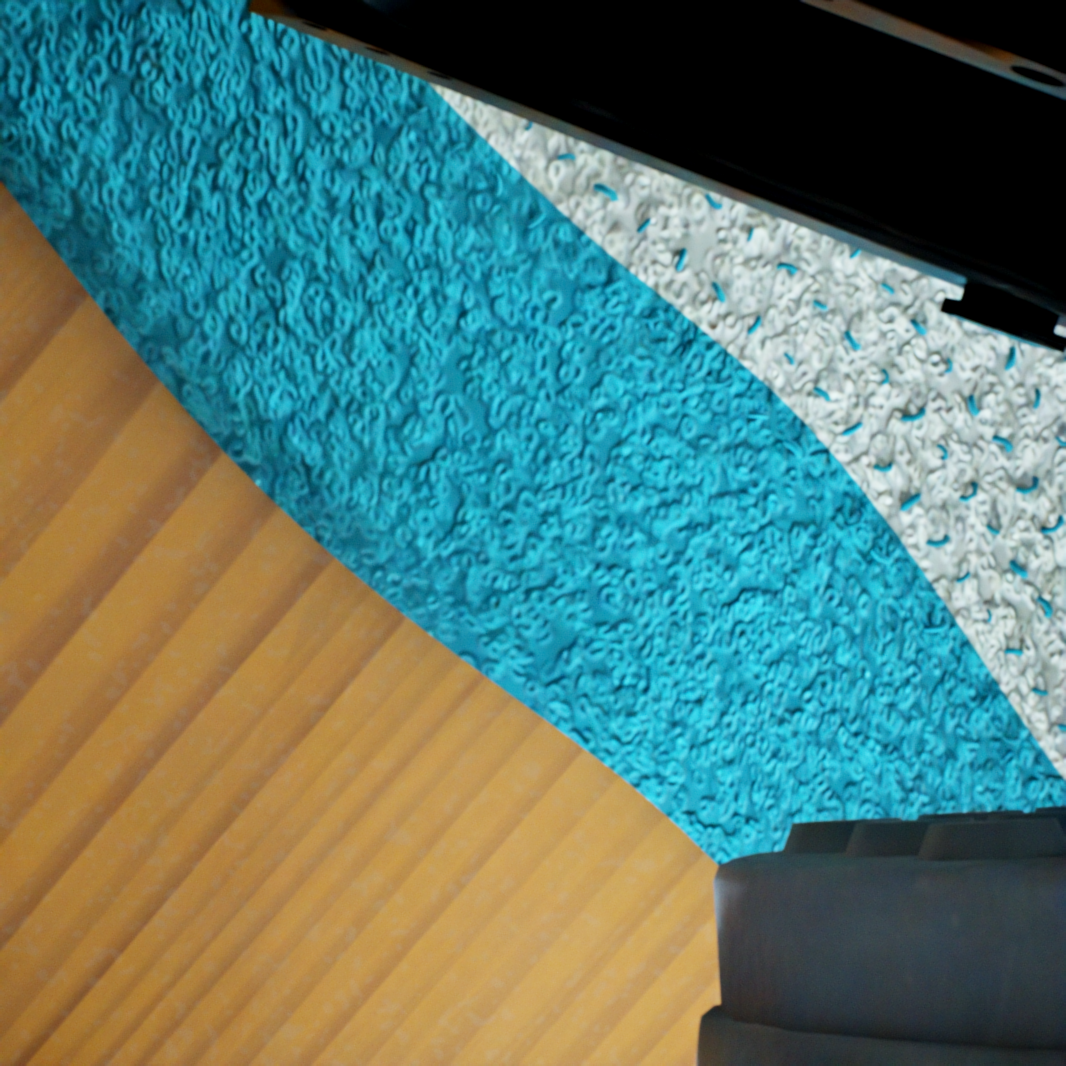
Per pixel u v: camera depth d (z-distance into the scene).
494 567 0.284
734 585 0.292
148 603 0.283
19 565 0.279
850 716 0.301
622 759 0.293
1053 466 0.300
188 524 0.282
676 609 0.291
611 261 0.278
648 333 0.282
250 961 0.300
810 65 0.106
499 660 0.286
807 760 0.302
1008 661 0.306
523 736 0.300
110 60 0.258
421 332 0.274
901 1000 0.054
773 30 0.105
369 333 0.273
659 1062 0.318
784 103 0.106
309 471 0.275
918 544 0.298
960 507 0.299
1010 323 0.113
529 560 0.285
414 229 0.271
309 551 0.286
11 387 0.272
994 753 0.308
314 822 0.297
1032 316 0.114
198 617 0.285
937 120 0.110
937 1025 0.053
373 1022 0.307
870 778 0.305
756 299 0.284
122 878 0.293
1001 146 0.112
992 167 0.111
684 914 0.312
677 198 0.279
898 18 0.057
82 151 0.260
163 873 0.294
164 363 0.268
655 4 0.102
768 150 0.108
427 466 0.279
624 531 0.286
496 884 0.305
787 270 0.284
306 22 0.095
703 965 0.315
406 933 0.304
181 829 0.293
